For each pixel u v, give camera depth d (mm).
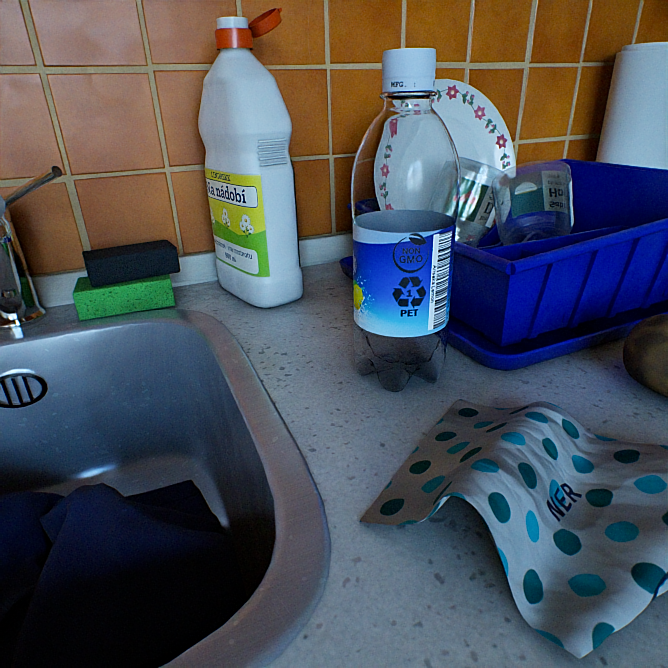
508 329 390
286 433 313
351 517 252
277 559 229
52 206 515
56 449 504
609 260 397
